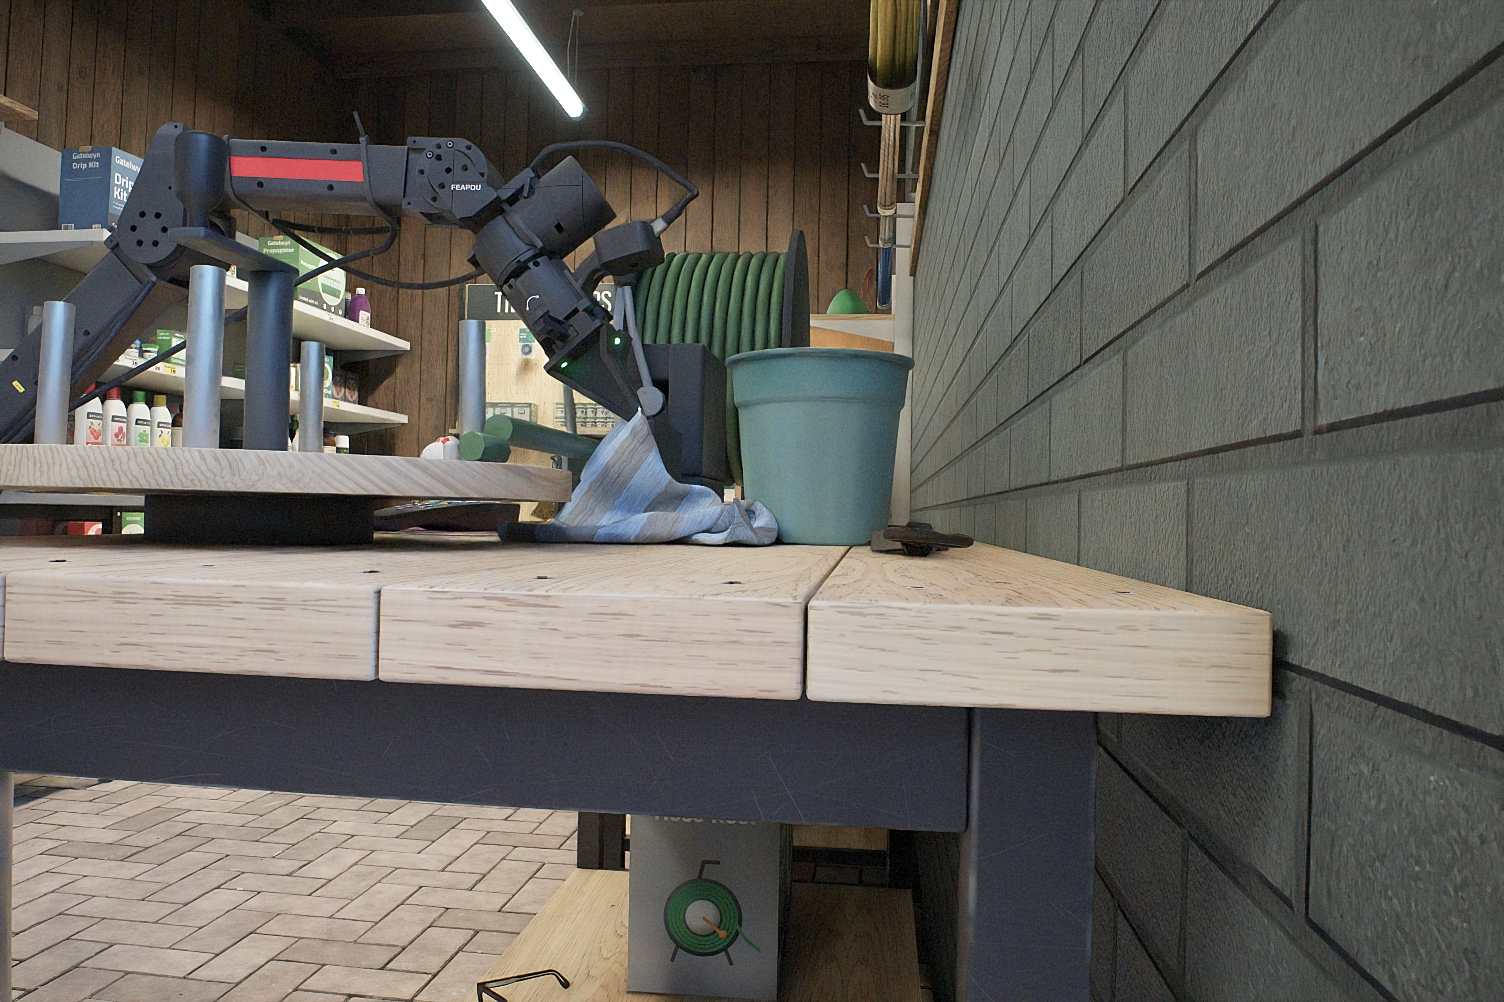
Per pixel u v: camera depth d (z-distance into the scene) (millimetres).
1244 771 331
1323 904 269
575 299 854
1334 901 263
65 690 394
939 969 1702
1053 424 712
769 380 879
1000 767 343
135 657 338
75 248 3327
